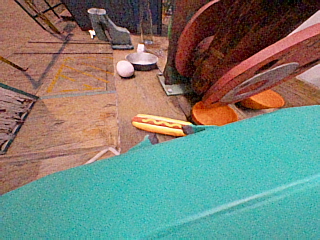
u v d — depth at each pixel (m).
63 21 3.208
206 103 0.148
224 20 0.104
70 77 1.510
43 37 2.300
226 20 0.101
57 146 0.895
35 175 0.754
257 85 0.118
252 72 0.083
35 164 0.797
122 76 0.276
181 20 0.130
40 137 0.928
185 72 0.225
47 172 0.773
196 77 0.184
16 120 0.953
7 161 0.256
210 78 0.151
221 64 0.124
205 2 0.117
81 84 1.437
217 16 0.126
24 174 0.751
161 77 0.299
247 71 0.080
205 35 0.148
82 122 1.066
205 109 0.225
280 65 0.082
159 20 2.995
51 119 1.052
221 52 0.118
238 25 0.092
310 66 0.097
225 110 0.202
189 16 0.128
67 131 0.989
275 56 0.068
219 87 0.101
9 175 0.739
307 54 0.074
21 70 1.481
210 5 0.113
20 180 0.728
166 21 4.878
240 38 0.094
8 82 1.318
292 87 0.243
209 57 0.138
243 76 0.087
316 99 0.214
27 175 0.750
